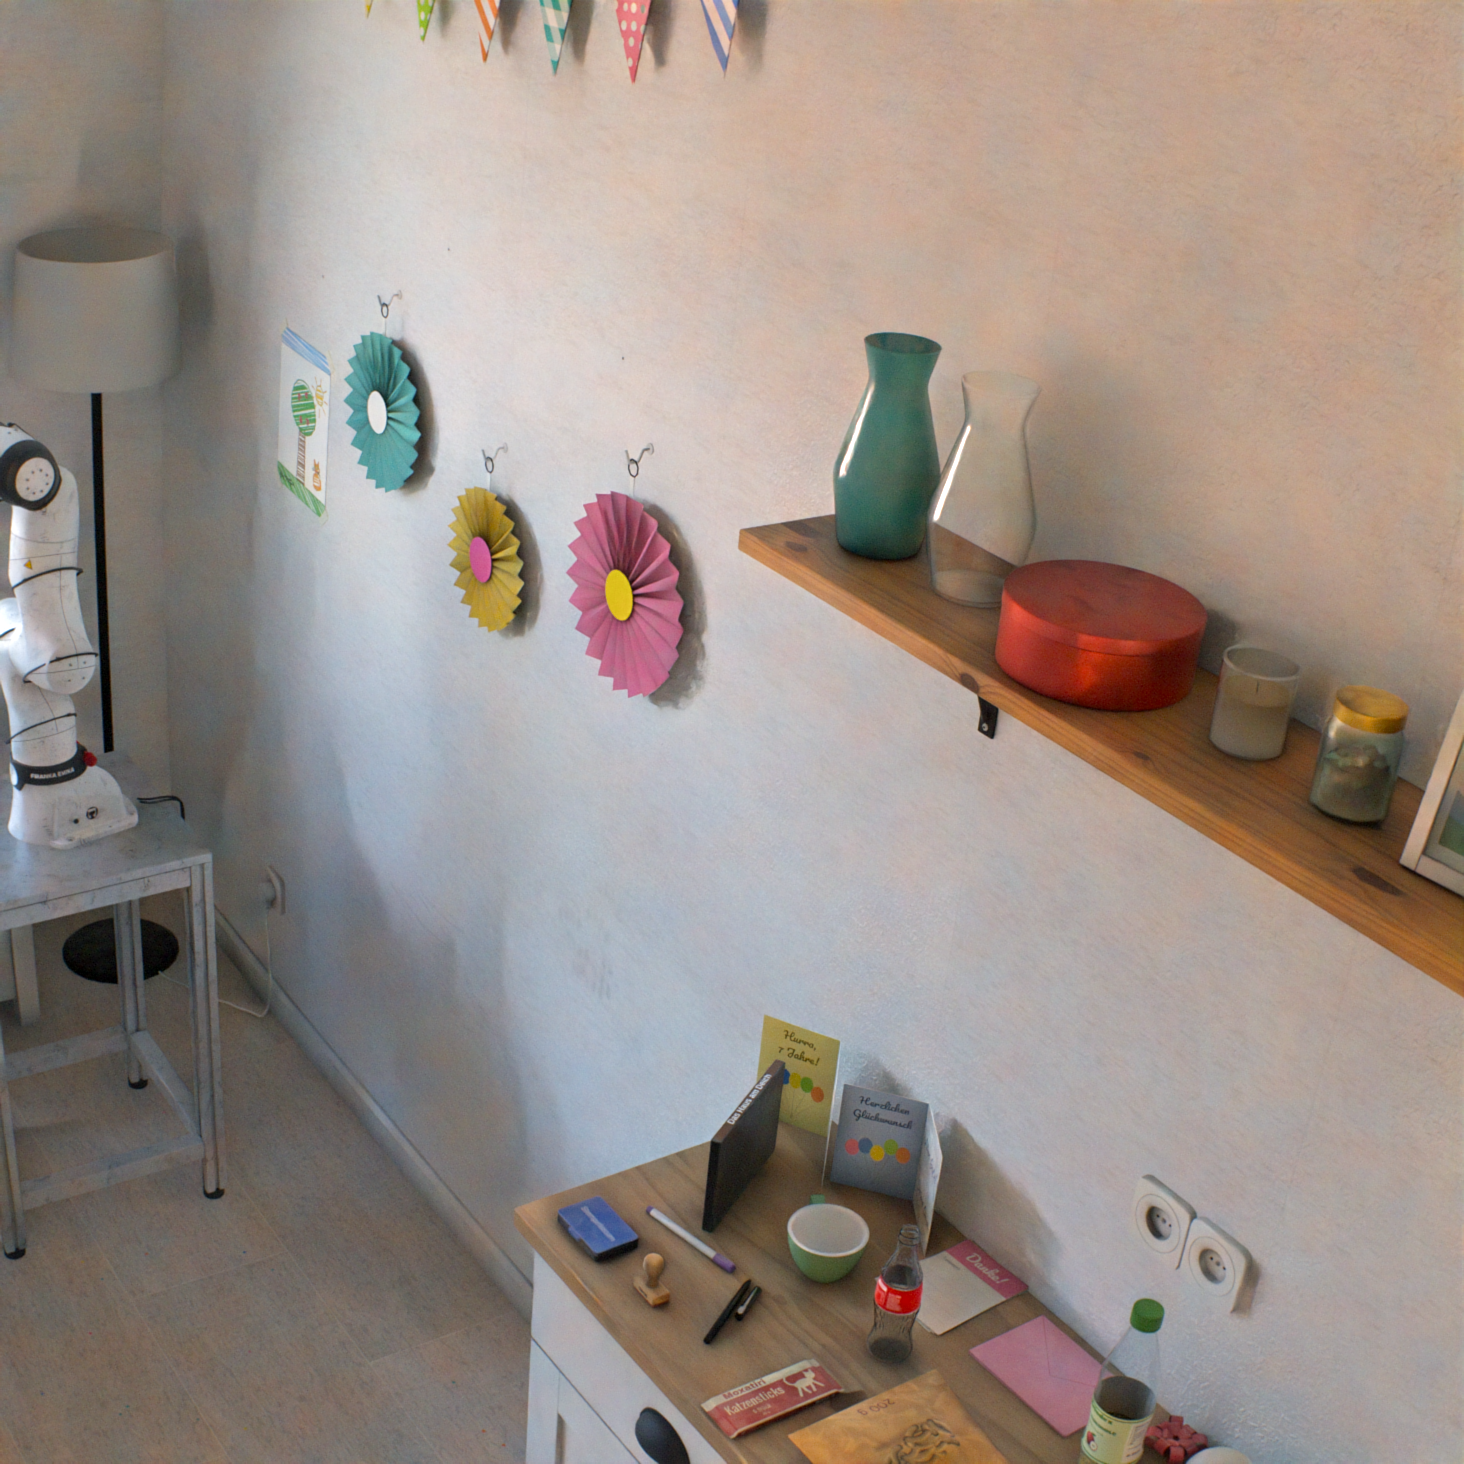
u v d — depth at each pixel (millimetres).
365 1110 3990
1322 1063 1963
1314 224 1778
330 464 3581
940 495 2272
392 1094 3895
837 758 2522
